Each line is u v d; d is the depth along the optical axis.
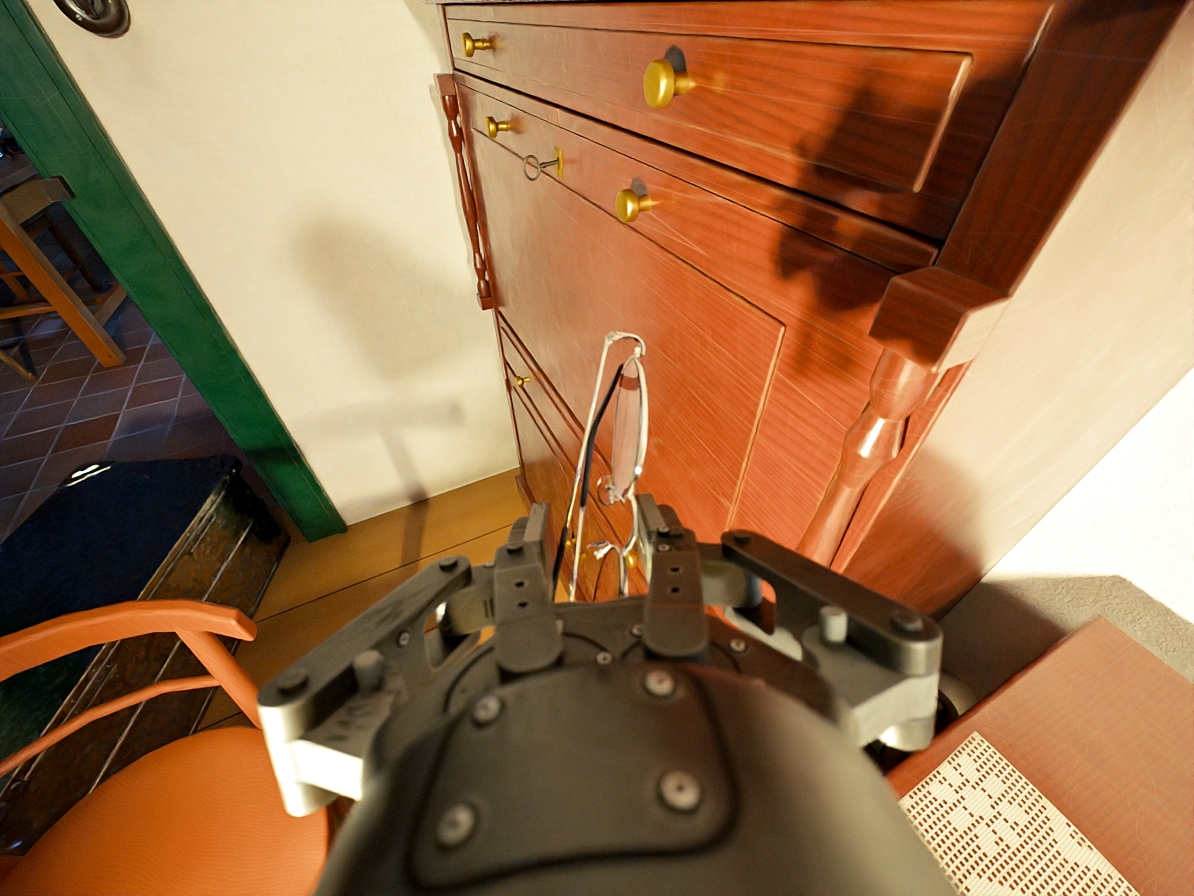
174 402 2.020
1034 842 0.363
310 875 0.577
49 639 0.531
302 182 0.953
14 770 0.752
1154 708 0.431
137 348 2.344
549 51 0.478
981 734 0.417
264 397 1.146
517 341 1.022
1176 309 0.306
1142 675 0.452
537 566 0.119
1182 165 0.189
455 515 1.558
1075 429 0.384
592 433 0.173
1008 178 0.180
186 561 1.102
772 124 0.268
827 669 0.094
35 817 0.781
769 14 0.253
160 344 2.370
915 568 0.435
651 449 0.554
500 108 0.669
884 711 0.088
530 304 0.825
